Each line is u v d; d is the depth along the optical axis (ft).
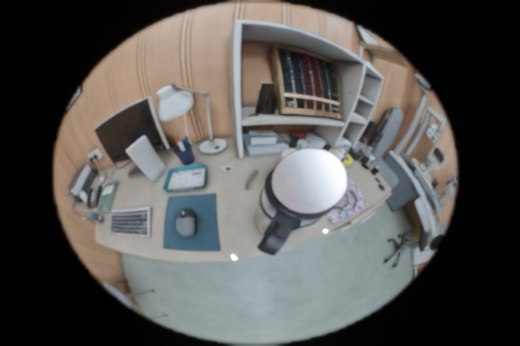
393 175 2.623
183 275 1.891
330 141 2.049
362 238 2.631
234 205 1.218
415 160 2.141
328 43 0.406
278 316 0.940
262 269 2.305
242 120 1.259
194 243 0.883
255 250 0.890
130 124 0.954
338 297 1.128
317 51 0.787
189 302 1.133
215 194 1.293
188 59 0.795
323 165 0.412
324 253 2.519
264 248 0.400
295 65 1.005
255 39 0.662
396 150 2.991
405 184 2.462
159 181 1.389
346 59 0.689
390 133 2.070
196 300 1.271
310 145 1.993
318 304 1.114
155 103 1.193
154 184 1.346
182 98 0.731
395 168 2.987
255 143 1.854
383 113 2.174
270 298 1.564
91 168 1.252
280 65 1.020
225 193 1.319
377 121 2.489
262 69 1.213
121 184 1.276
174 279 1.699
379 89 0.882
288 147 1.852
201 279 1.913
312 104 1.332
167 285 1.437
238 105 1.073
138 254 0.632
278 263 2.430
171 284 1.518
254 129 2.180
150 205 1.115
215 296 1.526
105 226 0.682
